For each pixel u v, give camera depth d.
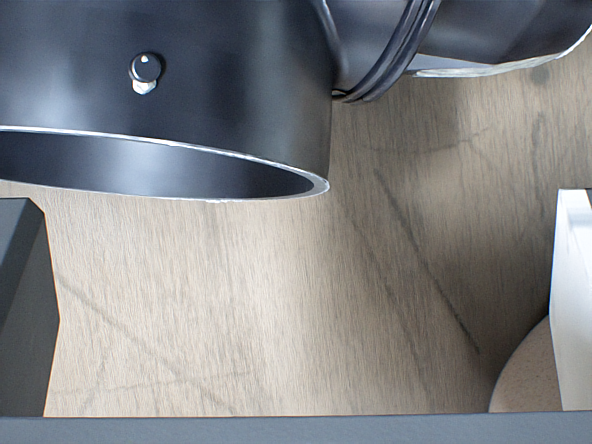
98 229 0.317
